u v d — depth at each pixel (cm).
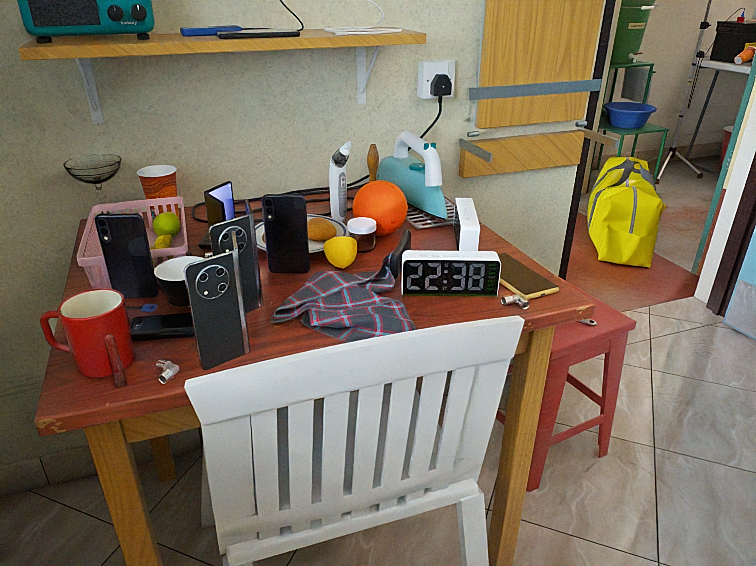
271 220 98.4
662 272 267.7
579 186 174.0
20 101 115.6
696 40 388.6
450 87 139.1
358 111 140.2
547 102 152.0
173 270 96.8
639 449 168.0
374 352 71.3
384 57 136.4
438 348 74.9
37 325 137.0
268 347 83.3
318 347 83.3
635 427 176.2
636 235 265.7
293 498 86.4
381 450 109.0
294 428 75.9
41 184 123.6
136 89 121.7
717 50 377.3
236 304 77.5
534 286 97.3
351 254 103.6
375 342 71.1
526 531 143.4
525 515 147.6
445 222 121.8
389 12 132.2
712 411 182.6
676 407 184.3
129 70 119.6
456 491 100.4
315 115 137.1
